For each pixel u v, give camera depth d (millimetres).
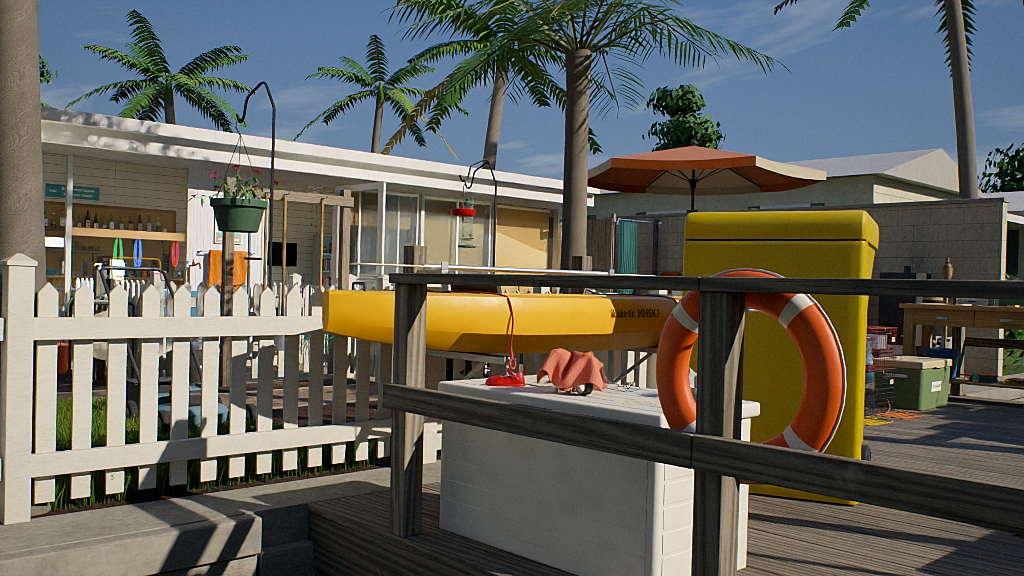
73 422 3491
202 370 3854
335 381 4310
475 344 3985
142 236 9279
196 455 3800
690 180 9336
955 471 4759
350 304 3681
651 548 2671
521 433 2761
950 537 3449
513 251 13072
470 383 3368
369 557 3404
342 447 4346
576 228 5900
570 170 5913
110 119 8469
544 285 2715
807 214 4033
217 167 9771
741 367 2330
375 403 6879
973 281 1821
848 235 3936
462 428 3304
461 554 3085
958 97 13225
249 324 3953
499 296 4002
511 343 3979
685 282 2339
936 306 8010
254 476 4082
